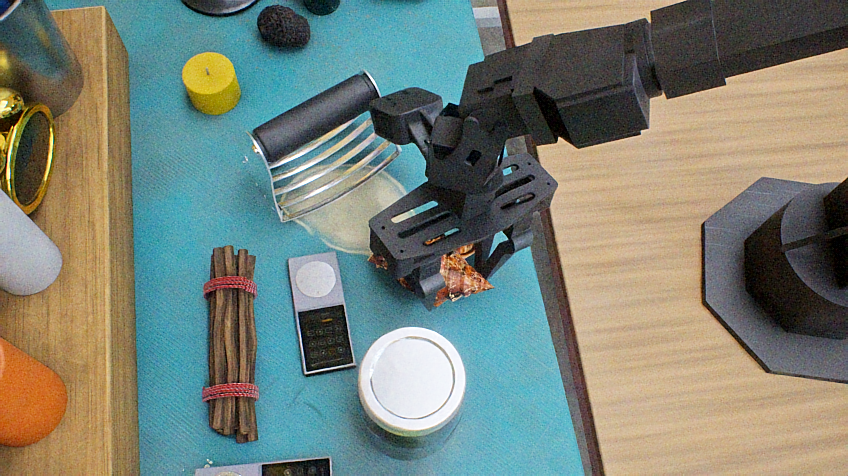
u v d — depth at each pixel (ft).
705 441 2.253
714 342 2.376
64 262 1.978
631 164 2.608
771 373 2.346
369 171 2.397
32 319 1.915
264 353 2.151
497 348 2.199
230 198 2.331
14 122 1.877
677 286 2.442
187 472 2.015
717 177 2.608
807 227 2.247
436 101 1.923
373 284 2.251
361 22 2.620
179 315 2.179
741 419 2.286
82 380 1.864
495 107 1.554
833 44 1.335
